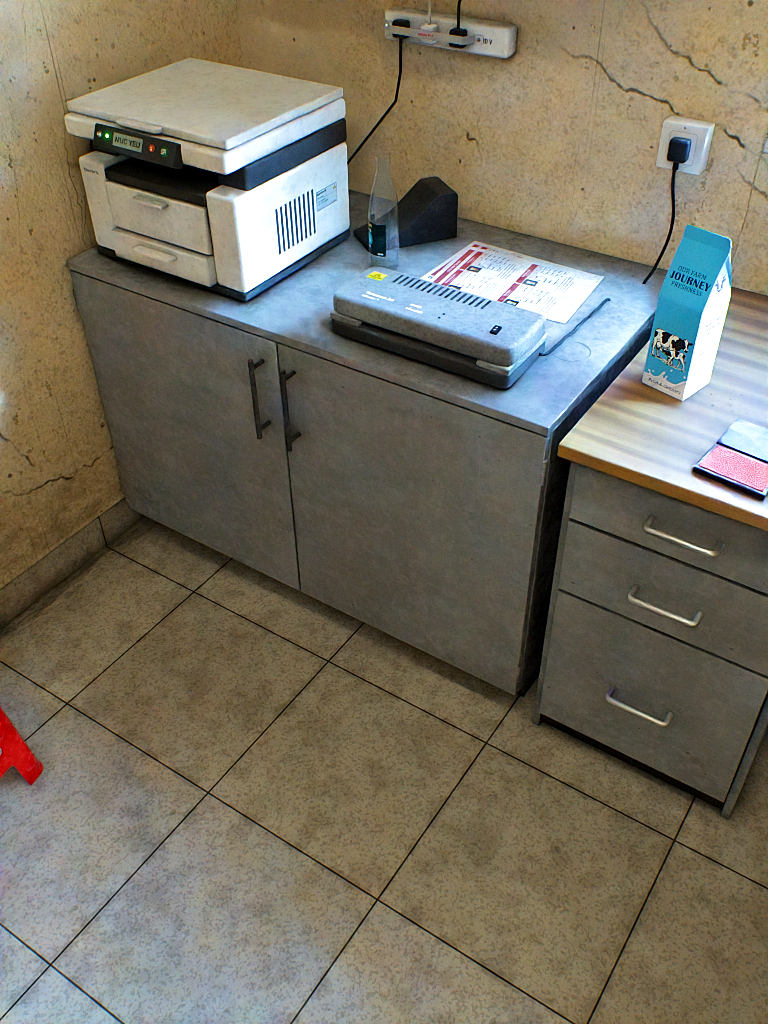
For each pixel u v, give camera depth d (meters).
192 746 1.943
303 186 1.820
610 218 1.909
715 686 1.603
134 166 1.821
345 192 1.943
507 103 1.896
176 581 2.309
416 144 2.065
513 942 1.630
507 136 1.935
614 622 1.653
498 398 1.555
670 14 1.640
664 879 1.714
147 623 2.204
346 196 1.951
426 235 1.988
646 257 1.913
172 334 1.897
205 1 2.049
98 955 1.621
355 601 2.059
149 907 1.685
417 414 1.638
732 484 1.369
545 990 1.569
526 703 2.017
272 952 1.622
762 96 1.631
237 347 1.807
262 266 1.802
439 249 1.979
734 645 1.529
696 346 1.478
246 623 2.201
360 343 1.693
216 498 2.140
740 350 1.661
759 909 1.670
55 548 2.256
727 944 1.624
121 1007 1.556
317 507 1.947
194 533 2.280
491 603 1.808
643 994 1.563
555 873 1.725
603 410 1.526
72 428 2.168
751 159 1.698
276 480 1.974
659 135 1.764
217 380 1.898
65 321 2.039
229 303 1.811
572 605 1.688
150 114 1.710
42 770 1.903
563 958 1.609
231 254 1.749
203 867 1.741
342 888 1.708
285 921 1.663
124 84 1.846
